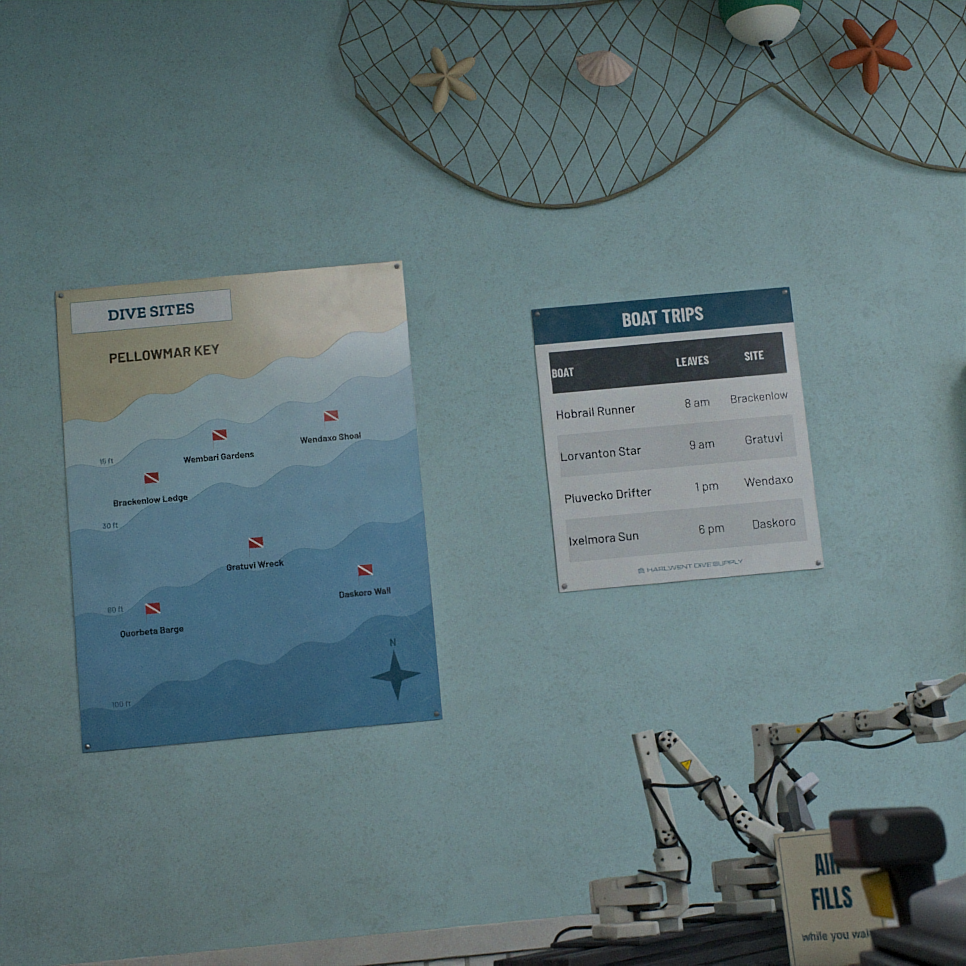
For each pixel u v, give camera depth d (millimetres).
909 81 3153
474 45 3156
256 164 3118
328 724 2968
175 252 3093
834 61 3089
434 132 3130
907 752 2972
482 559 3015
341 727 2968
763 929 2529
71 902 2922
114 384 3054
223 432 3043
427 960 2915
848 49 3113
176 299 3078
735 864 2601
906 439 3054
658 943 2341
